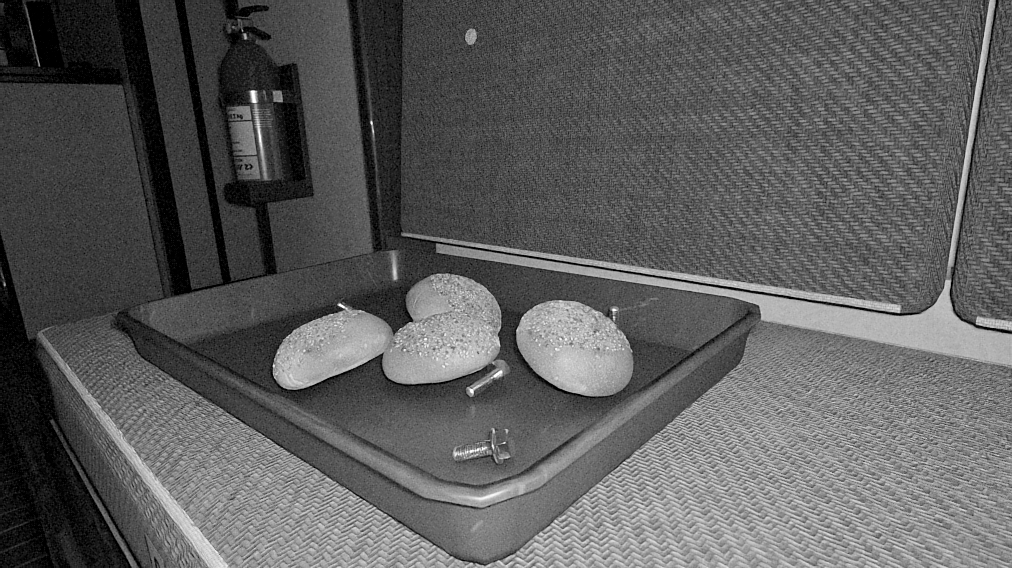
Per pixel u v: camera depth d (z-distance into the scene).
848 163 0.441
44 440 0.490
